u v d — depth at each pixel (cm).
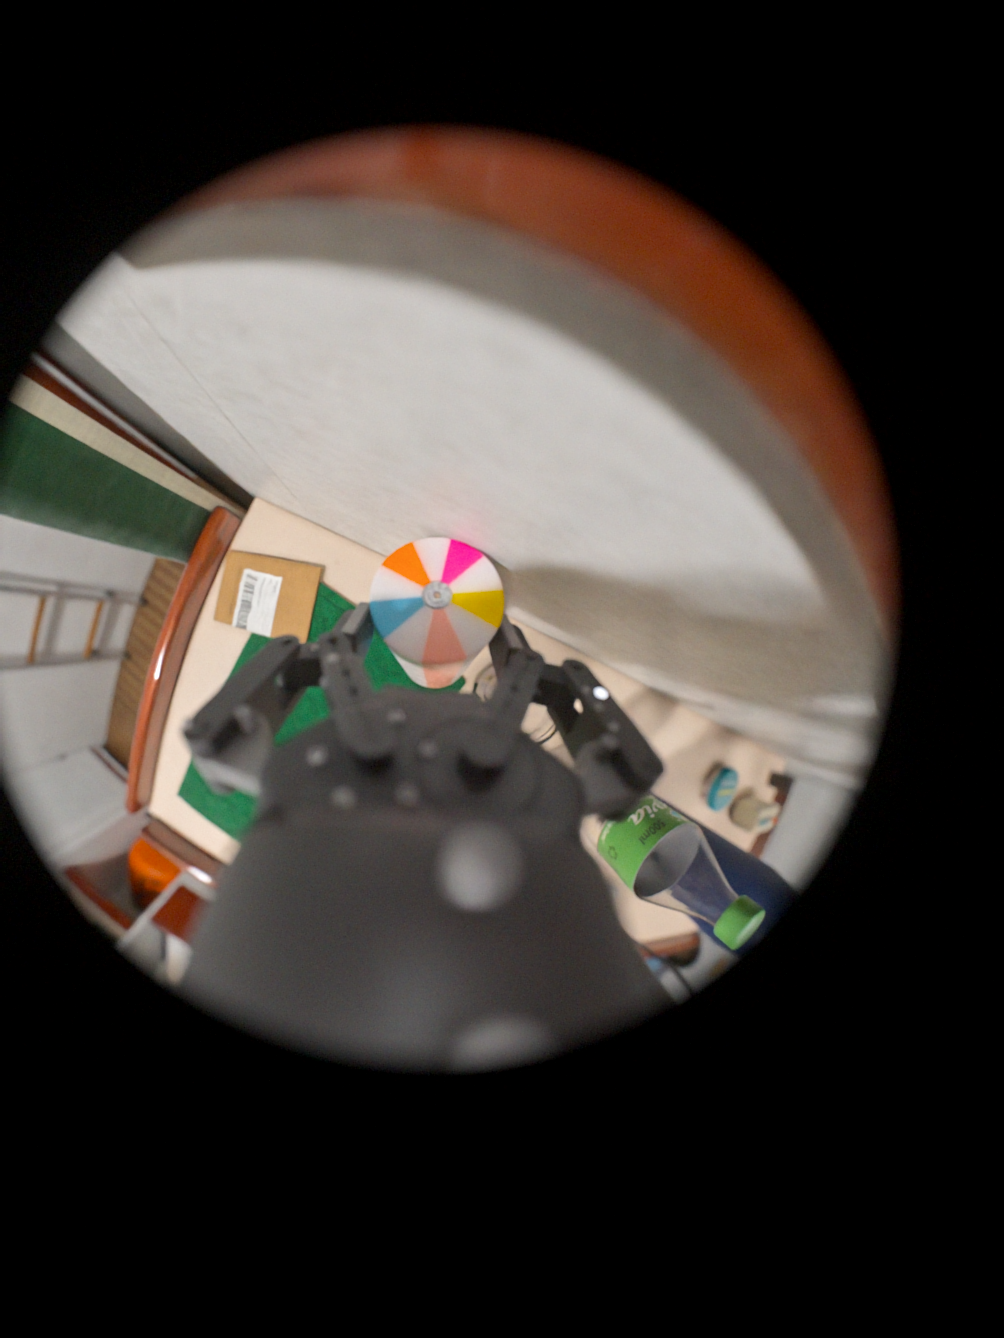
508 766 6.3
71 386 10.9
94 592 77.9
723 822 30.9
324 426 9.3
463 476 9.1
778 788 29.8
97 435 10.3
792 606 5.1
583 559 10.5
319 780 5.5
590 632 20.4
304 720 26.8
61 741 66.6
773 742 24.2
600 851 15.9
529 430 5.8
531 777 6.0
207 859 23.2
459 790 5.6
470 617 13.6
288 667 10.1
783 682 9.1
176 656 25.0
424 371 5.4
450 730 7.3
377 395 6.7
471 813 5.1
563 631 24.7
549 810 5.1
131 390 10.7
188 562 24.1
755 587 5.7
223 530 25.9
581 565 11.0
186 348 6.3
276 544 28.5
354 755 5.6
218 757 5.9
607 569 10.2
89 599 70.5
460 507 11.4
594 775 6.6
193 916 52.0
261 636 27.2
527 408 5.2
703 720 31.6
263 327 5.1
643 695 30.9
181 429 15.3
